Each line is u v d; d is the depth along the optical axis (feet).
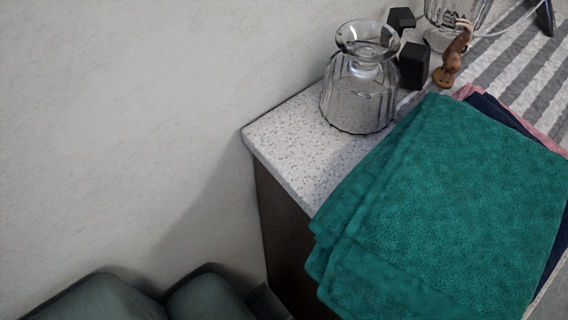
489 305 0.832
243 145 1.487
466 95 1.359
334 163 1.268
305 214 1.381
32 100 0.757
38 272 1.135
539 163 1.044
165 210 1.419
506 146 1.093
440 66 1.504
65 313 1.154
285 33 1.200
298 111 1.407
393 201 1.017
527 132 1.217
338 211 1.066
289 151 1.299
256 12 1.052
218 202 1.671
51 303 1.305
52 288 1.247
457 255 0.912
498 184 1.026
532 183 1.015
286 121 1.378
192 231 1.693
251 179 1.737
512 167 1.051
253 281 3.094
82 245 1.207
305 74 1.444
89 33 0.755
